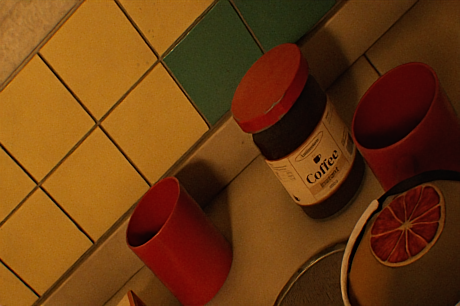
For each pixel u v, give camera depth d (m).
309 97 0.609
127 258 0.832
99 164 0.780
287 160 0.608
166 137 0.783
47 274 0.828
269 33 0.753
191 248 0.680
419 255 0.354
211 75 0.761
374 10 0.757
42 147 0.757
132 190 0.802
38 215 0.792
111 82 0.741
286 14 0.748
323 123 0.604
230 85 0.771
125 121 0.764
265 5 0.738
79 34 0.712
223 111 0.783
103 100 0.748
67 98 0.739
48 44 0.710
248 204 0.763
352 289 0.374
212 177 0.807
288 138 0.597
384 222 0.387
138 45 0.729
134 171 0.792
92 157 0.774
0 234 0.793
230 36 0.746
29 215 0.790
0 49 0.710
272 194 0.742
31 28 0.707
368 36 0.770
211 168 0.802
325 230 0.646
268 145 0.610
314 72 0.775
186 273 0.685
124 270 0.838
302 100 0.614
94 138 0.765
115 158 0.780
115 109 0.756
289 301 0.609
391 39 0.757
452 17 0.703
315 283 0.596
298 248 0.658
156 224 0.741
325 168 0.615
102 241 0.822
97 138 0.766
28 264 0.817
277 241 0.687
